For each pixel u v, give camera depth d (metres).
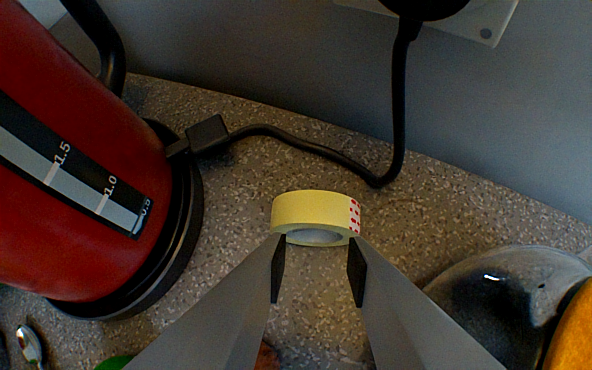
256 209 0.216
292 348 0.175
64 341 0.183
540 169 0.192
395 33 0.159
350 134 0.236
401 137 0.154
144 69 0.322
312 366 0.169
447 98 0.185
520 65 0.133
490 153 0.209
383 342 0.062
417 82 0.186
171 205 0.189
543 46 0.114
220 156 0.238
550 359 0.057
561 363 0.054
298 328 0.180
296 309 0.185
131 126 0.158
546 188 0.205
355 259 0.102
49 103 0.095
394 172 0.176
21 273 0.107
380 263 0.088
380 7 0.119
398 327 0.054
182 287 0.197
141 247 0.165
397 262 0.192
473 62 0.149
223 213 0.217
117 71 0.205
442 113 0.199
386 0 0.084
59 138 0.101
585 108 0.126
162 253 0.187
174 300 0.193
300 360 0.171
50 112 0.096
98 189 0.126
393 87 0.133
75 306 0.177
